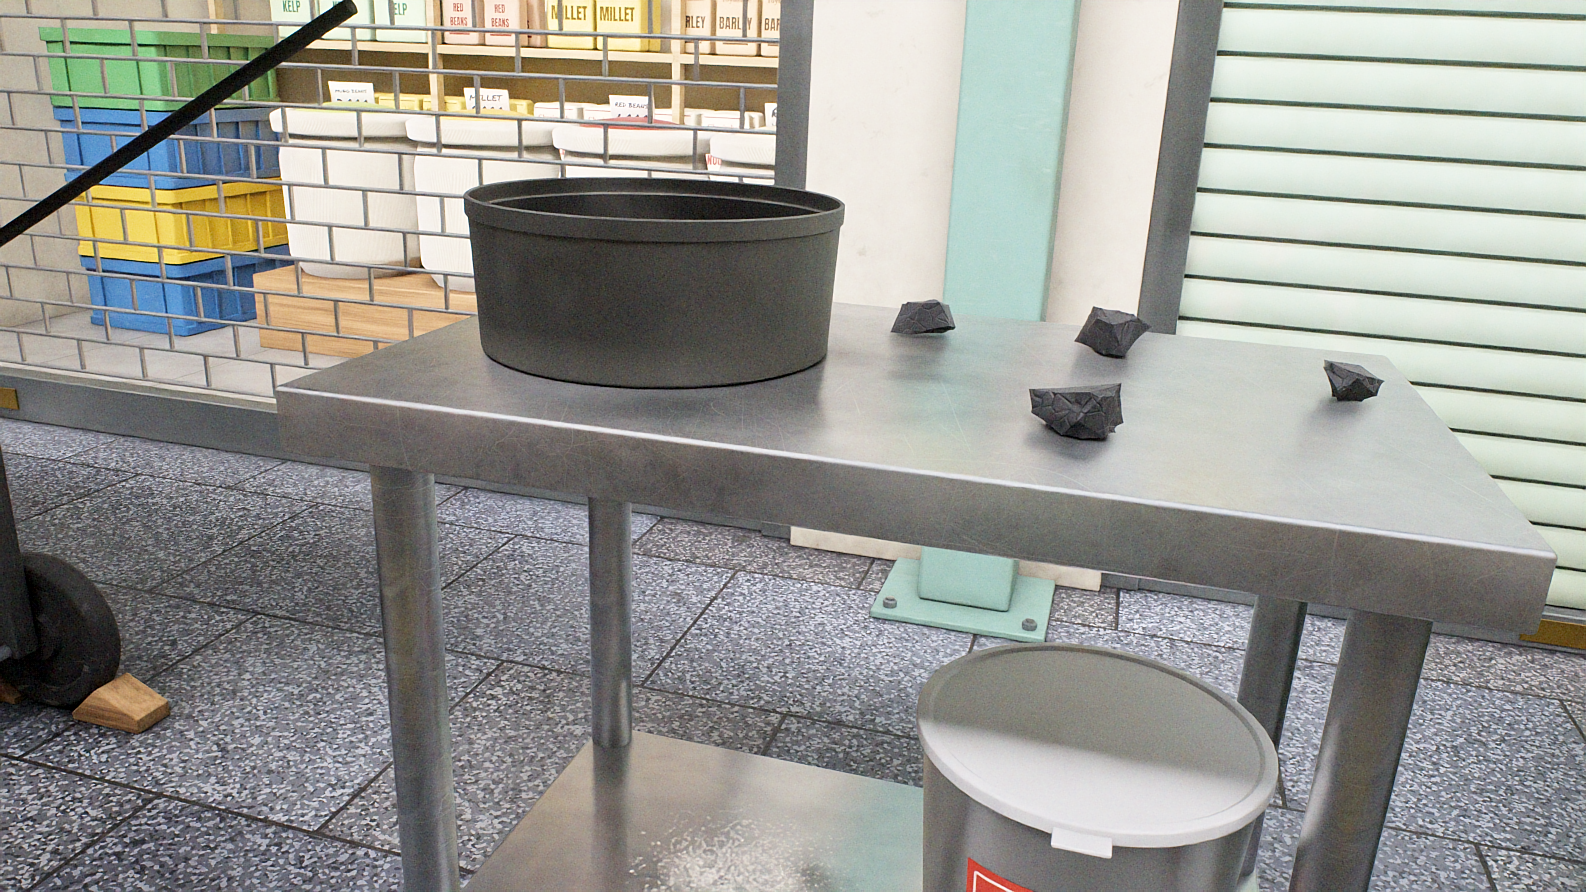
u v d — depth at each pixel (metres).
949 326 0.848
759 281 0.689
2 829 1.204
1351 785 0.591
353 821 1.244
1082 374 0.770
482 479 0.646
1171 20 1.602
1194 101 1.647
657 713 1.477
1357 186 1.648
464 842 1.219
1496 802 1.362
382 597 0.733
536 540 1.984
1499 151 1.587
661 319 0.675
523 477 0.638
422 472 0.709
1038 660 0.869
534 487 0.638
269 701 1.464
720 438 0.608
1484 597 0.516
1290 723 1.515
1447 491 0.575
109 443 2.364
